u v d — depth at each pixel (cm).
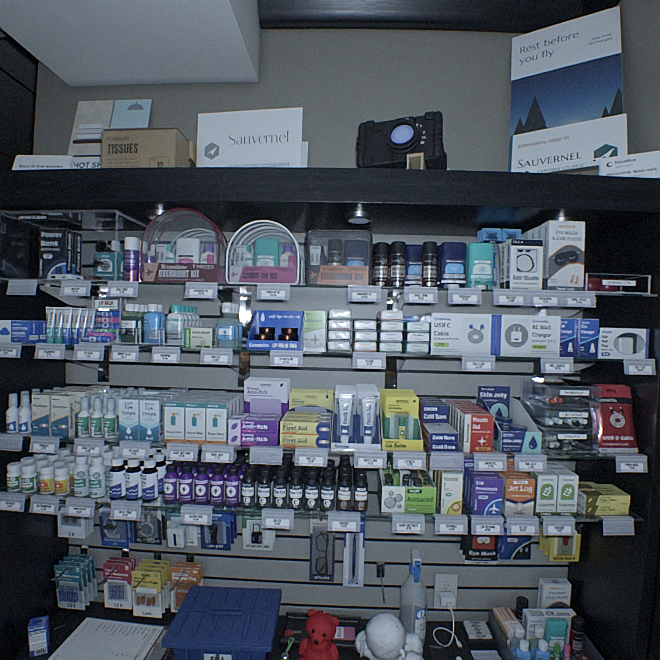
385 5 115.5
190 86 122.1
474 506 91.7
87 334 95.2
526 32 118.3
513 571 120.0
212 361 90.3
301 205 91.3
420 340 91.1
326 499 92.6
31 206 93.9
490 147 119.9
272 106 121.5
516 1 113.3
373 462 89.9
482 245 90.3
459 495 91.7
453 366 119.2
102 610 120.4
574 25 108.8
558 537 111.8
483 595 120.5
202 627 99.6
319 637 99.5
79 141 120.0
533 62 114.2
